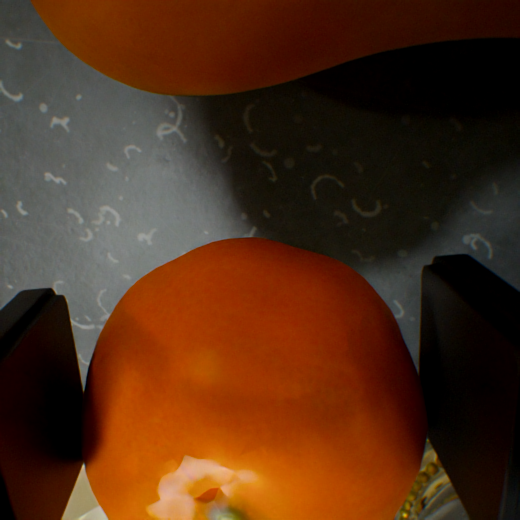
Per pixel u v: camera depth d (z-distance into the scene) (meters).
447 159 0.132
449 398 0.086
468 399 0.077
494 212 0.137
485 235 0.140
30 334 0.084
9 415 0.074
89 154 0.148
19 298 0.095
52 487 0.087
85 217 0.157
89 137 0.145
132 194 0.152
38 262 0.167
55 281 0.170
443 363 0.088
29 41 0.135
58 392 0.094
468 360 0.077
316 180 0.141
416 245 0.145
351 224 0.145
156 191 0.150
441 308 0.087
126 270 0.164
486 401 0.071
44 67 0.138
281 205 0.146
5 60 0.138
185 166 0.145
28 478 0.078
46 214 0.159
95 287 0.168
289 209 0.146
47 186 0.155
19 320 0.085
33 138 0.148
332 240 0.148
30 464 0.079
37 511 0.080
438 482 0.168
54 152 0.149
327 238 0.148
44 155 0.150
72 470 0.097
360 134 0.133
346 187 0.141
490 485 0.070
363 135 0.133
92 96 0.140
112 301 0.170
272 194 0.145
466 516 0.133
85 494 0.301
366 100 0.129
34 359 0.084
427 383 0.097
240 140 0.139
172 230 0.155
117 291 0.168
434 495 0.169
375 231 0.145
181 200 0.150
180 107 0.138
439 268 0.091
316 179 0.141
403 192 0.139
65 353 0.099
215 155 0.142
